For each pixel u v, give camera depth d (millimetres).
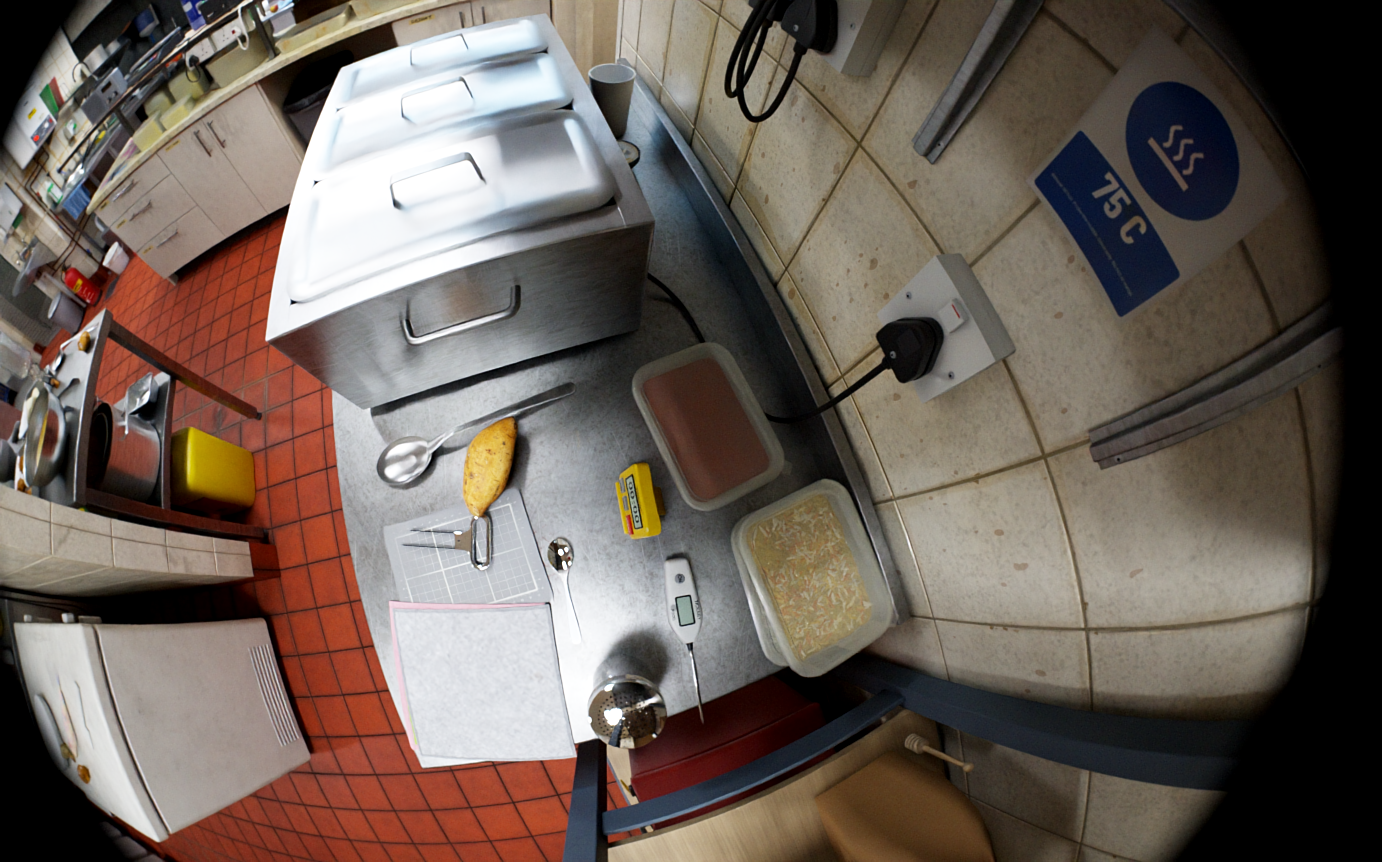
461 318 371
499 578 416
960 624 322
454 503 442
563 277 374
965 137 205
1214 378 79
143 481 588
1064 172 145
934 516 349
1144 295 119
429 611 388
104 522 364
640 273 411
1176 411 105
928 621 372
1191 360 95
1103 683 144
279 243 1518
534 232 325
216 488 915
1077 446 189
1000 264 221
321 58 1272
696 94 538
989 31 131
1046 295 191
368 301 294
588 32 1306
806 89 337
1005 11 112
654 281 545
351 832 711
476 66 419
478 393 489
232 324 1344
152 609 816
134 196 778
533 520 446
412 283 300
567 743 357
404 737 933
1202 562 83
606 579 432
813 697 702
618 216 339
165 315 1302
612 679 319
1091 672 160
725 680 403
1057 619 203
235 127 959
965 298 234
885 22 202
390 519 424
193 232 1210
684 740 510
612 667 360
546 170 352
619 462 479
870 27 207
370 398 432
